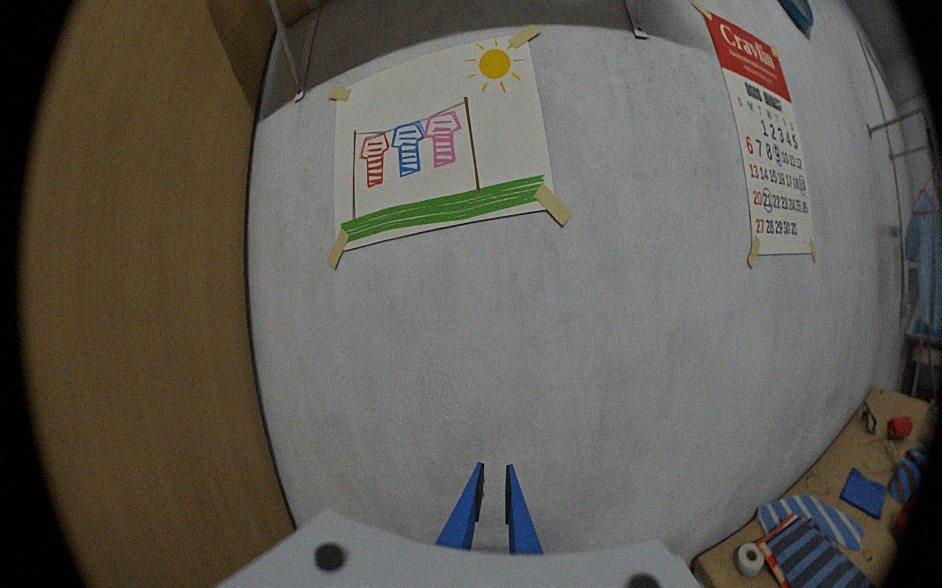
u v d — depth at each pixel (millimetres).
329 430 306
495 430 280
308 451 312
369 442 298
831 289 198
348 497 306
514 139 270
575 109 263
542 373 273
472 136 275
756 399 235
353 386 298
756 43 212
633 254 259
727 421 243
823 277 204
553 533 274
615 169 260
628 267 260
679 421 254
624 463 263
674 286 254
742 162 234
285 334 311
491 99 271
